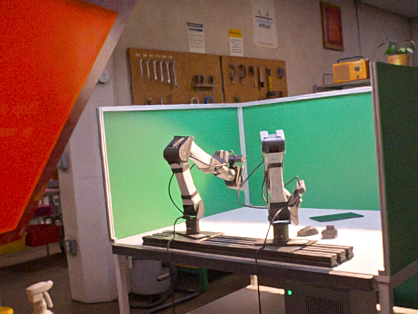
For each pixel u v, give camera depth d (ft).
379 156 5.131
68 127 3.530
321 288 7.772
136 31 14.394
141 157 8.793
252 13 18.430
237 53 17.714
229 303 9.751
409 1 25.592
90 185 12.696
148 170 8.900
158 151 9.082
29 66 2.847
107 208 8.212
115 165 8.385
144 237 7.718
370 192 9.015
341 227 7.815
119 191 8.429
